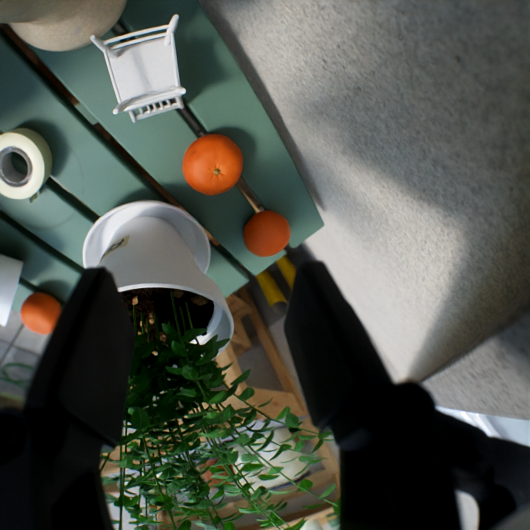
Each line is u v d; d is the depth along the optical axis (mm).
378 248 242
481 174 69
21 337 920
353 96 108
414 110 79
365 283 422
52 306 194
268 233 245
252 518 731
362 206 209
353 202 223
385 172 136
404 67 66
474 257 101
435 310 191
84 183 165
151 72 109
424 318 231
